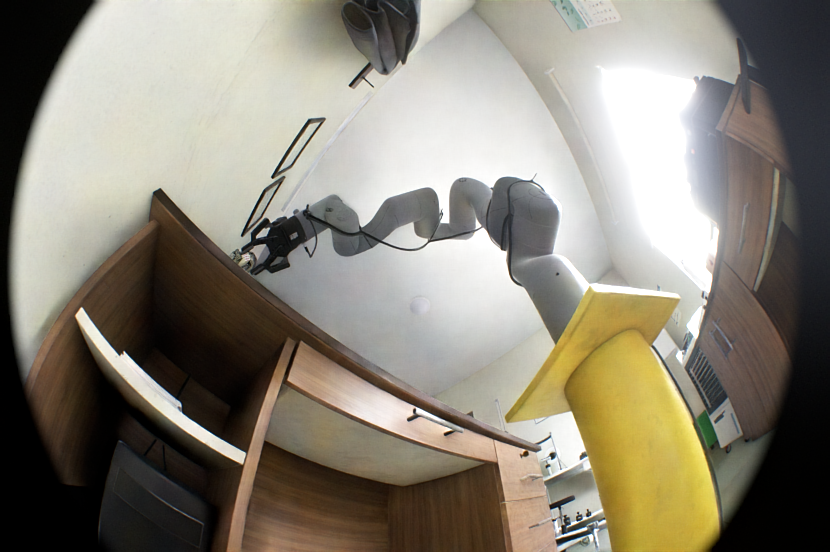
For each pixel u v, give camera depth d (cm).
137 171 19.4
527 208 40.0
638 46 44.9
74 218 8.6
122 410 26.9
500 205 50.4
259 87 38.9
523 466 68.8
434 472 63.0
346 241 62.3
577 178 212.8
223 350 43.6
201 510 14.7
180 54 13.9
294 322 38.6
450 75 170.3
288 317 38.1
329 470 69.9
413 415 46.5
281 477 56.0
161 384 42.7
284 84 47.8
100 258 17.0
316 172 212.4
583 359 22.2
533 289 37.4
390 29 41.4
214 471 34.2
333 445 49.4
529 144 199.0
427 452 51.4
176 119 22.1
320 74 61.6
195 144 31.7
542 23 91.9
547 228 39.3
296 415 41.4
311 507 55.2
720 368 38.9
